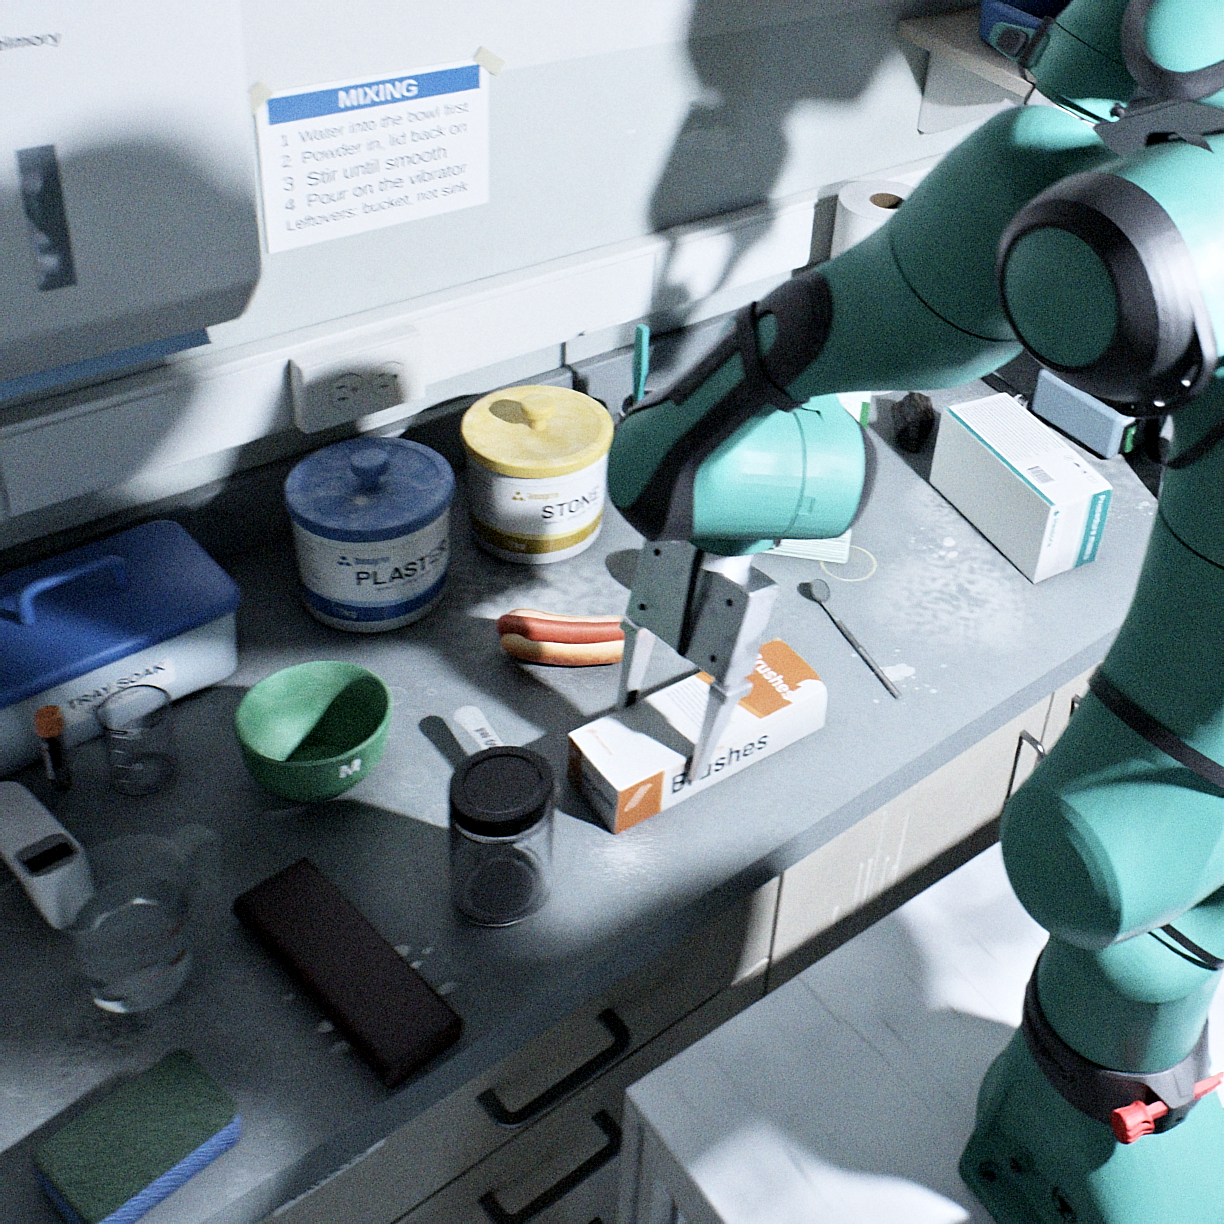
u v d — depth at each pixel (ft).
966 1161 3.308
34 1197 2.960
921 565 5.047
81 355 3.677
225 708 4.070
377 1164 3.387
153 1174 2.933
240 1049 3.277
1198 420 2.442
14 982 3.326
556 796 3.873
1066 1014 3.083
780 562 4.947
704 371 3.100
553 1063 3.732
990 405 5.354
